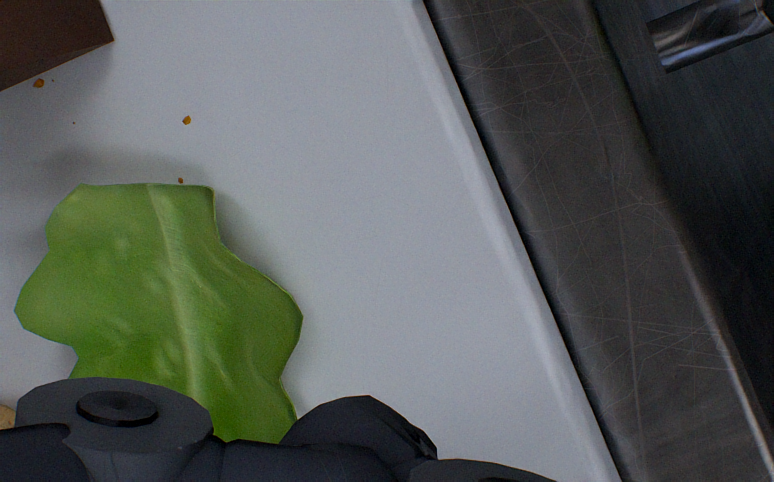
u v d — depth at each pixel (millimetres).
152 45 290
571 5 252
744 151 421
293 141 281
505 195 274
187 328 311
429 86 261
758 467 269
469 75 268
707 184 286
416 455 98
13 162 325
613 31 258
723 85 424
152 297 311
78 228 300
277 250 294
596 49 254
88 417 86
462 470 93
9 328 348
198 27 283
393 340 288
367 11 261
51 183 321
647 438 279
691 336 265
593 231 268
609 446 284
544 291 278
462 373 282
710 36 341
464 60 268
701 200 277
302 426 107
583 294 274
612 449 284
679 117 283
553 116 263
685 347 267
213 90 287
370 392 296
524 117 266
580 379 282
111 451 82
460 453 290
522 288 268
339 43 267
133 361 324
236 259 279
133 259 308
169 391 95
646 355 272
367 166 274
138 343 323
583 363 280
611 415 281
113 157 308
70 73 305
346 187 279
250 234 296
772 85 502
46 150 318
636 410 278
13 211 331
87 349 325
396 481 92
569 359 276
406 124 266
